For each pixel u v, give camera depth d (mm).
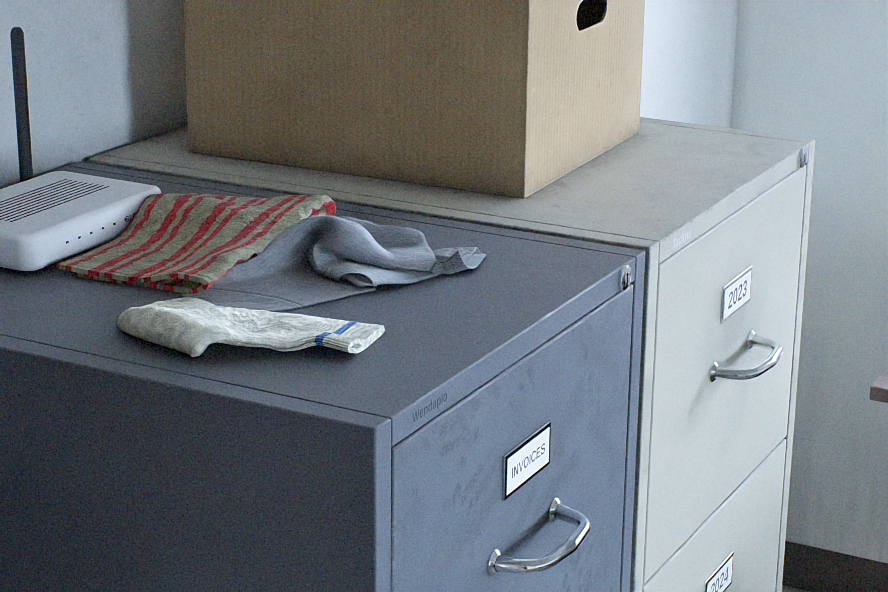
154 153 1963
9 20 1813
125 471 1379
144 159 1939
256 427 1310
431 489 1352
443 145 1832
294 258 1586
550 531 1563
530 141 1801
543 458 1518
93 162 1937
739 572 2063
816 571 3895
